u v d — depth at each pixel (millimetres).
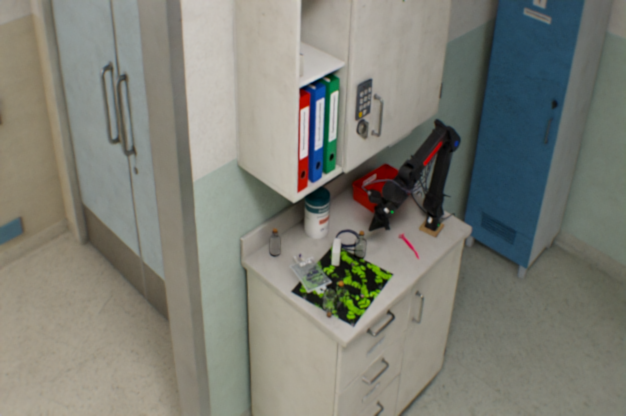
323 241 2759
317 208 2692
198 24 2071
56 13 3382
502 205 3918
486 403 3306
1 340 3480
